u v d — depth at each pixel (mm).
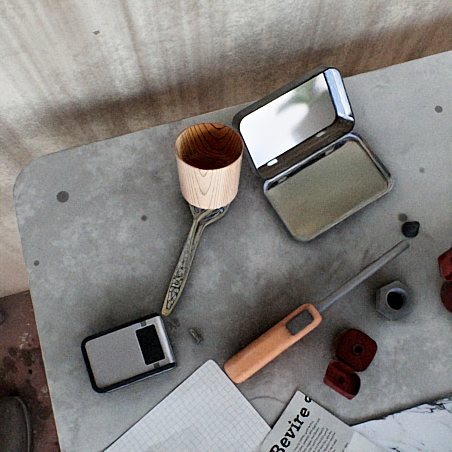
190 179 484
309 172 543
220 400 487
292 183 540
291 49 609
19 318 1241
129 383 468
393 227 529
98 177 542
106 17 477
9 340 1228
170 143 552
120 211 533
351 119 540
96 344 476
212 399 487
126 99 611
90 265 519
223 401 486
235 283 515
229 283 515
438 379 493
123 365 471
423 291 513
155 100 630
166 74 586
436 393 490
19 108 570
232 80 636
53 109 589
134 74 570
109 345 475
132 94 605
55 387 490
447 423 481
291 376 493
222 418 482
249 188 539
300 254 522
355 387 462
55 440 1174
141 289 513
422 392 490
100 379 468
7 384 1204
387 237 527
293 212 532
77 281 515
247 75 635
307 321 471
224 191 496
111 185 540
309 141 544
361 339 479
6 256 997
